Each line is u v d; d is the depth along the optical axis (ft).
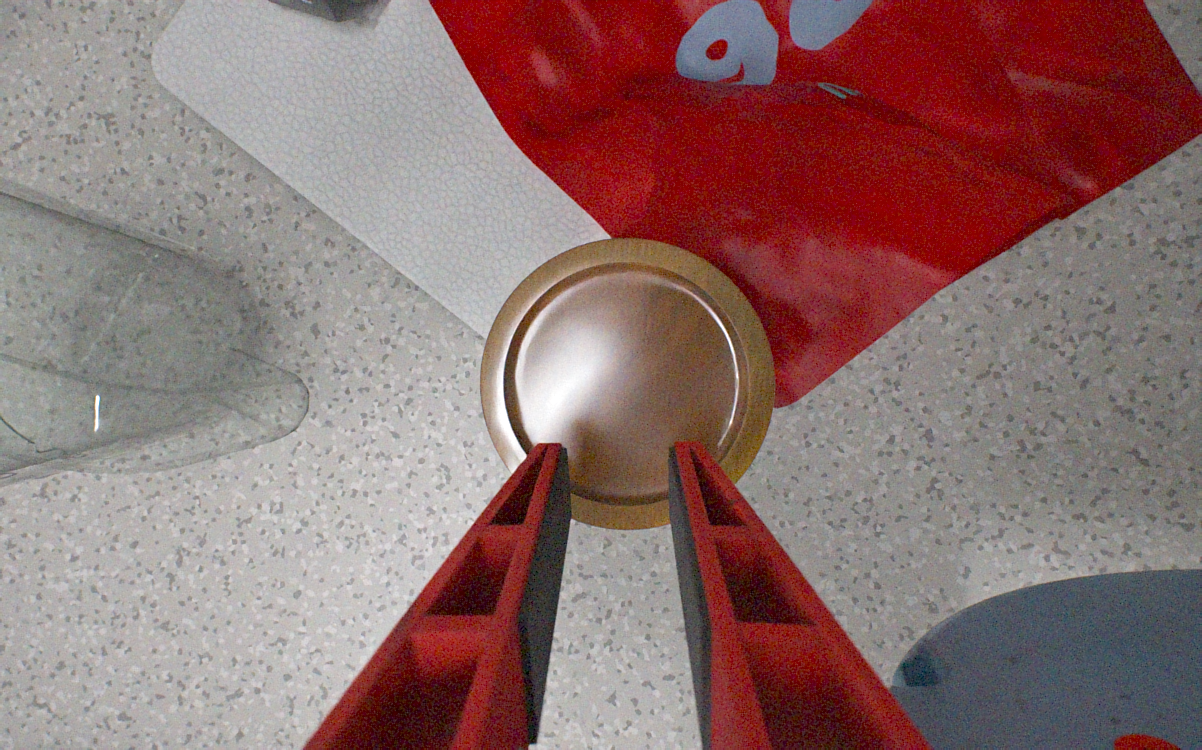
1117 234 0.663
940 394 0.680
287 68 0.718
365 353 0.733
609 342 0.390
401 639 0.175
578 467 0.394
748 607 0.226
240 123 0.724
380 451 0.734
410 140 0.709
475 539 0.222
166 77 0.730
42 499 0.768
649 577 0.710
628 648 0.714
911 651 0.299
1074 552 0.673
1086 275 0.666
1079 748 0.220
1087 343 0.667
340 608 0.742
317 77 0.716
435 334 0.725
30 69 0.757
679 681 0.710
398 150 0.710
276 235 0.738
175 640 0.758
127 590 0.762
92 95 0.752
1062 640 0.276
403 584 0.735
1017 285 0.671
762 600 0.215
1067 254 0.667
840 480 0.690
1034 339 0.671
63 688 0.770
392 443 0.732
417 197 0.709
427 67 0.705
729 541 0.216
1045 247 0.669
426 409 0.728
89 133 0.753
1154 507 0.666
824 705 0.173
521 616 0.184
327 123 0.716
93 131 0.753
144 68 0.746
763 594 0.214
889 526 0.687
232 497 0.750
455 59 0.702
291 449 0.743
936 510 0.683
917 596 0.687
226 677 0.754
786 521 0.696
